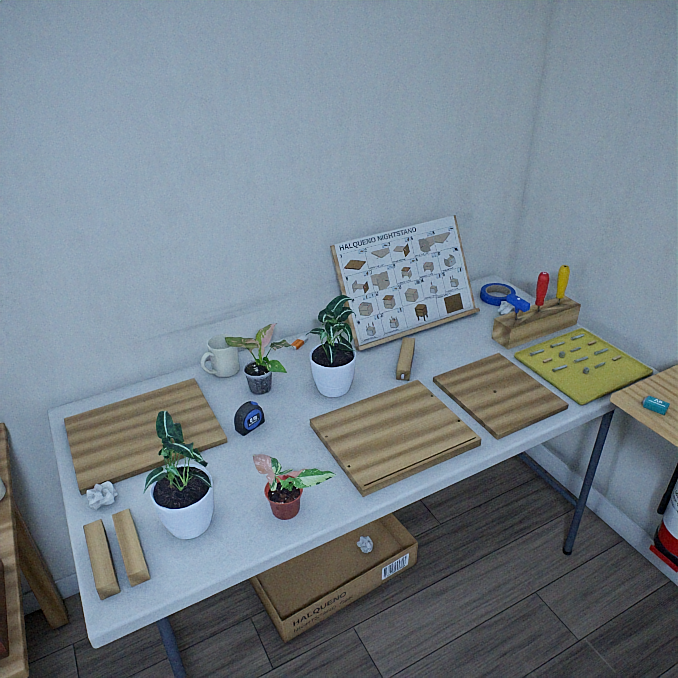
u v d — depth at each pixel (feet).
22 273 4.475
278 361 5.008
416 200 5.930
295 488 4.013
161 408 4.913
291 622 5.630
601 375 5.210
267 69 4.613
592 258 5.997
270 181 5.078
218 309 5.443
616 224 5.632
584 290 6.207
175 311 5.243
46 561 5.894
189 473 3.594
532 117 6.130
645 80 4.983
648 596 6.065
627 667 5.477
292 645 5.725
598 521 6.864
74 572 6.123
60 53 3.922
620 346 5.993
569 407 4.882
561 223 6.231
